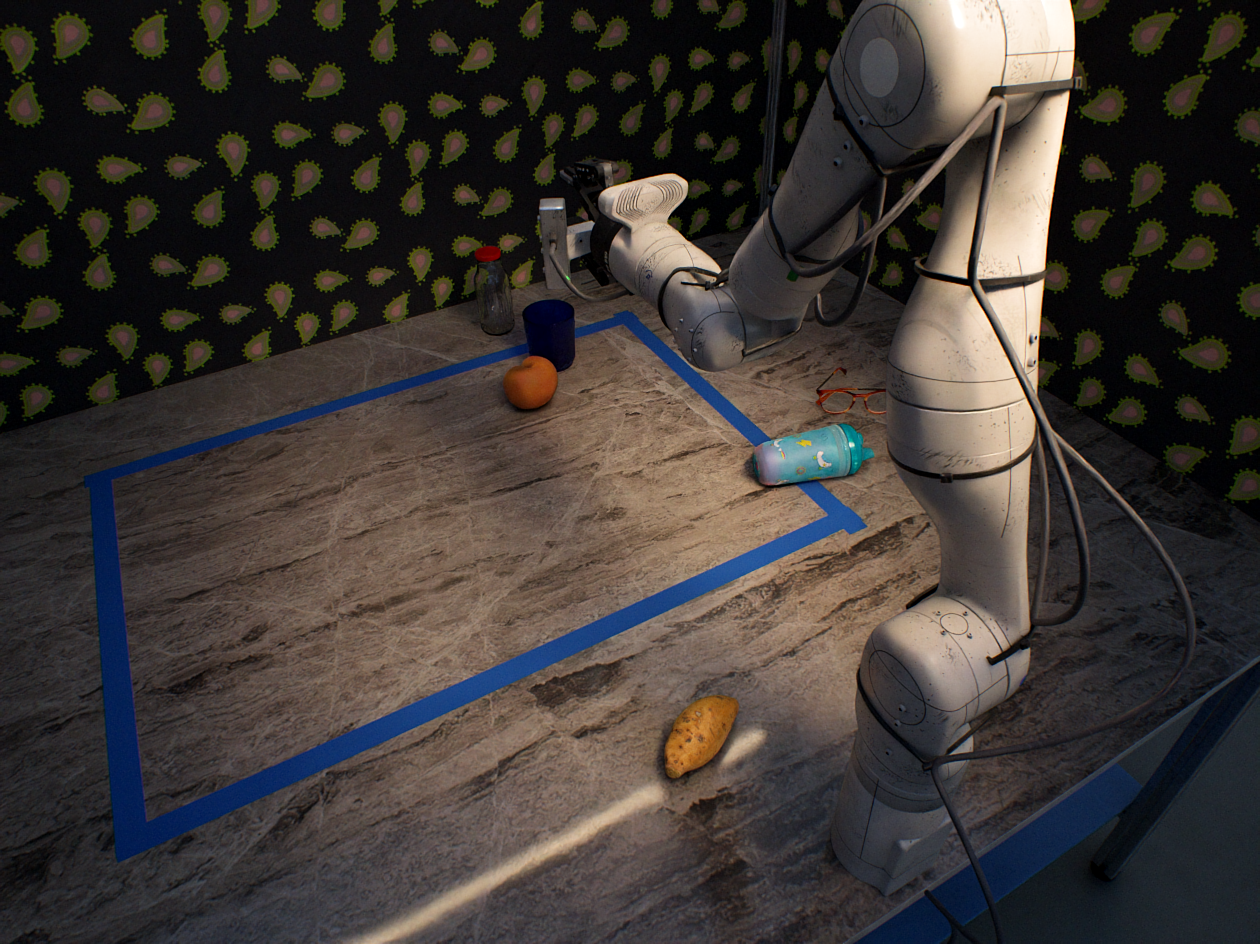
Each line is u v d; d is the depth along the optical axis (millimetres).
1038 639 1001
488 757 902
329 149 1389
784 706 941
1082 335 1295
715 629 1028
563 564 1119
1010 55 411
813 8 1568
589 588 1085
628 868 806
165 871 812
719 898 782
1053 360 1359
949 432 511
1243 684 1192
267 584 1104
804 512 1183
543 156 1582
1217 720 1239
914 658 592
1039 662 976
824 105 483
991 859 1379
